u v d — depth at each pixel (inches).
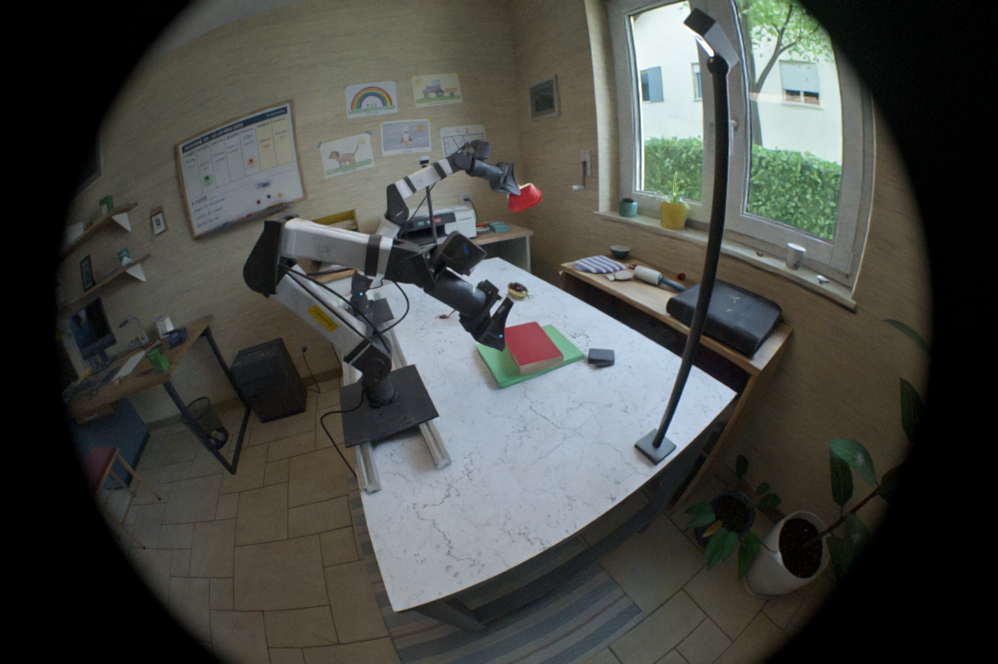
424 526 15.48
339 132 53.80
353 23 41.93
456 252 19.54
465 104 62.49
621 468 17.91
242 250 53.97
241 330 60.39
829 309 21.08
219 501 38.83
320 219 57.90
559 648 22.17
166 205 39.26
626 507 40.37
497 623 26.42
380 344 21.47
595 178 53.84
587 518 15.13
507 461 19.70
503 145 71.14
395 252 17.86
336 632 22.96
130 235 35.32
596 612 26.07
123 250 32.33
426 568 12.99
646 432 20.23
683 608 22.91
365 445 20.00
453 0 47.18
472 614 21.66
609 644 21.28
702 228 41.65
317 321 18.57
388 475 18.94
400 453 20.73
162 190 37.21
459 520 15.85
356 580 31.39
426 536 14.87
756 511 31.82
